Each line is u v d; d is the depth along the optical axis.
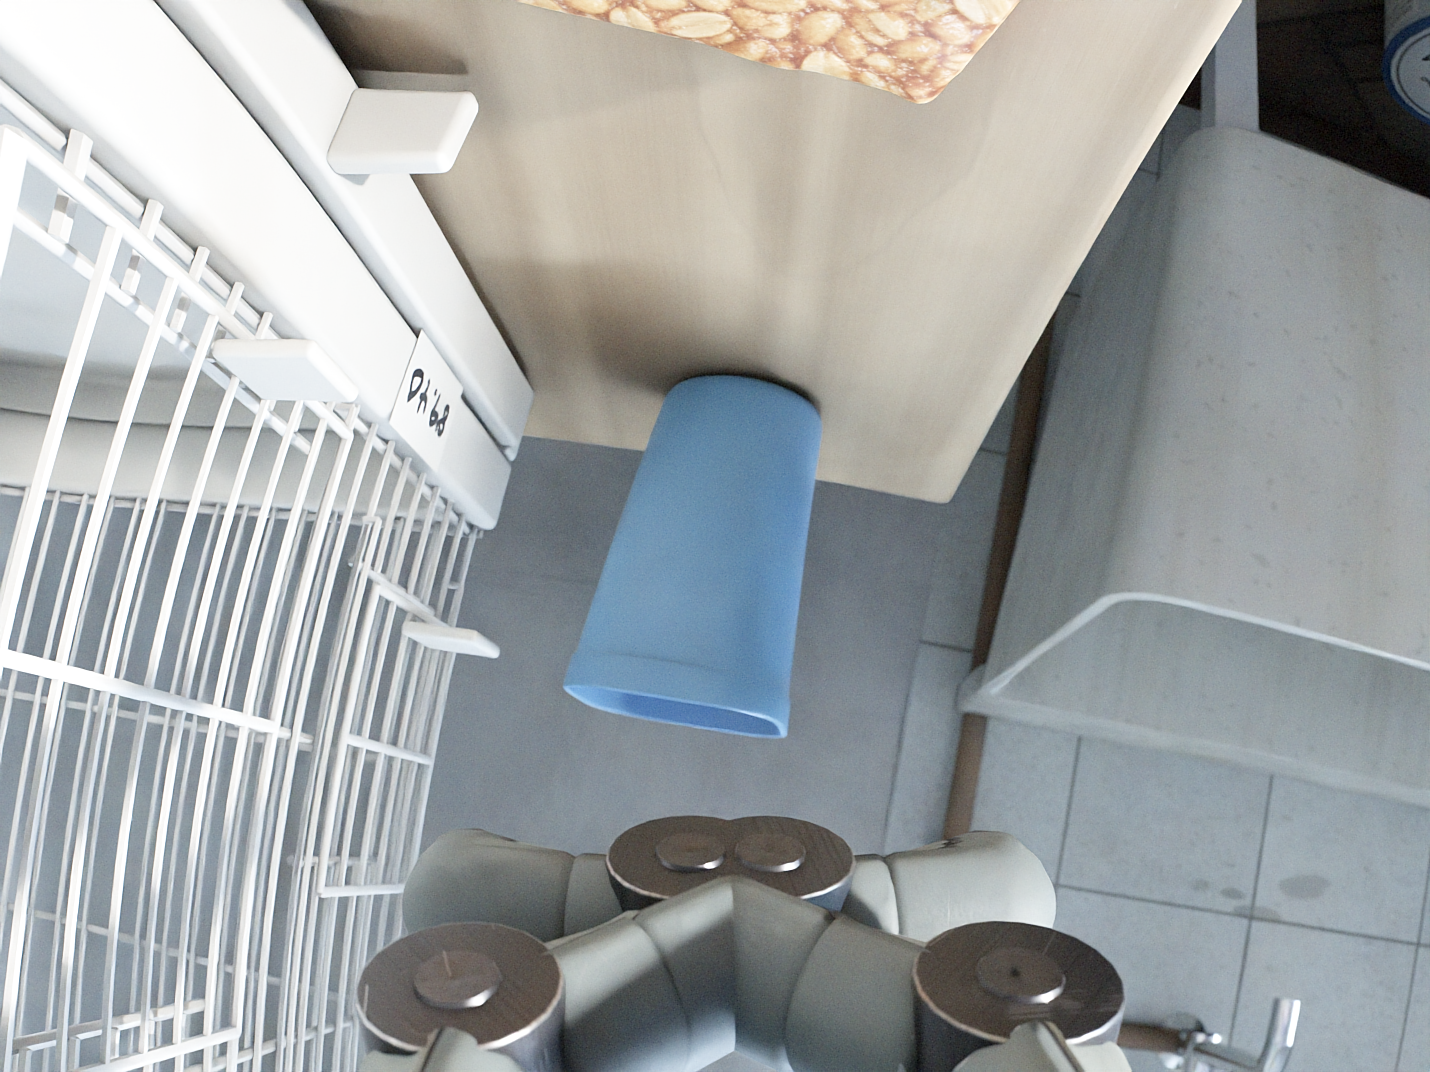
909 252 0.233
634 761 1.021
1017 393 1.084
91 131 0.116
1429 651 0.584
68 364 0.116
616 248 0.240
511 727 1.001
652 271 0.252
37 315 0.258
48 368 0.298
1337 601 0.576
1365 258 0.603
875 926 0.108
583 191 0.212
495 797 0.998
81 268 0.122
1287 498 0.575
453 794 0.990
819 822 1.050
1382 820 1.144
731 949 0.098
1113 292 0.749
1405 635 0.582
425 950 0.086
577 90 0.171
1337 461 0.583
